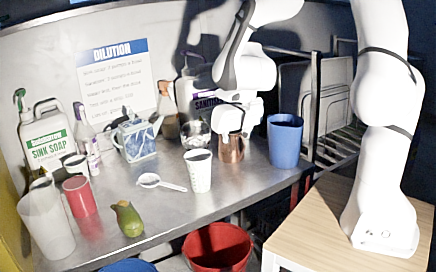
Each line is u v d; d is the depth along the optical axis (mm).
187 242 1261
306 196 763
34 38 877
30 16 5351
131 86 1143
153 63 1154
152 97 1207
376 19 398
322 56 1572
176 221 749
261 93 1434
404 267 484
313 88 919
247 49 780
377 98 398
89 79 1046
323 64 1323
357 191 574
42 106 902
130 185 925
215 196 832
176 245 1603
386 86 387
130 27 1046
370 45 421
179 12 1115
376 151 502
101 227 748
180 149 1122
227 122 881
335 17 1563
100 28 990
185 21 1144
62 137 930
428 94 3183
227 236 1348
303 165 932
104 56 1039
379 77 394
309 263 557
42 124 882
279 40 1419
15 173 1023
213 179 912
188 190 871
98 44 1012
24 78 916
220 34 1247
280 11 589
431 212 608
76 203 762
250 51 773
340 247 580
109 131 1157
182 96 1156
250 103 933
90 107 1091
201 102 1152
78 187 751
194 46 1211
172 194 860
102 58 1039
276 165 928
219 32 1240
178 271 1418
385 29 394
